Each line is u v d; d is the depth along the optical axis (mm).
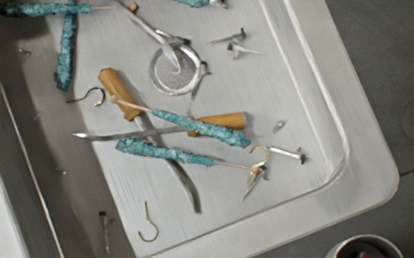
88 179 1094
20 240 917
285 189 1081
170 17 1123
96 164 1097
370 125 919
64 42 1110
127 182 1091
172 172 1091
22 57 1124
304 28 939
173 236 1078
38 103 1113
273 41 1112
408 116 910
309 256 902
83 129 1105
